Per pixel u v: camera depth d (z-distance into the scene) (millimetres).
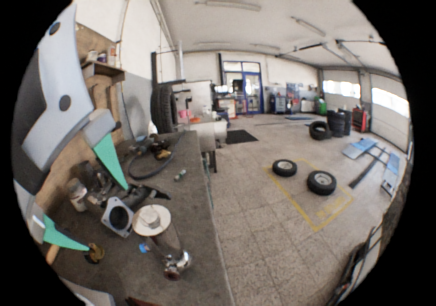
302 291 335
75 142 403
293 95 6794
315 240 753
